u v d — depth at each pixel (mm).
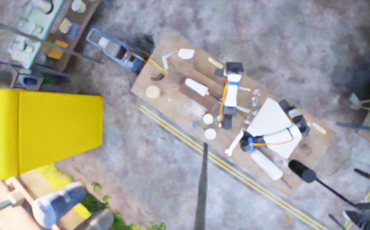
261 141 826
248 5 1950
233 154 1195
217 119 1227
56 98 1574
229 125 859
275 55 1872
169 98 1301
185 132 2081
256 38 1924
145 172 2189
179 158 2093
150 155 2179
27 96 1280
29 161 1292
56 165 2545
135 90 1378
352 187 1632
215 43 2031
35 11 1764
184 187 2068
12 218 2244
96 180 2361
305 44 1796
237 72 789
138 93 1371
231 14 1995
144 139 2203
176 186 2091
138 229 2195
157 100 1333
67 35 2184
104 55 2377
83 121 1962
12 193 2083
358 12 1659
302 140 1091
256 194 1874
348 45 1685
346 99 1670
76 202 2178
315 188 1727
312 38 1779
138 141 2221
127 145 2256
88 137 2050
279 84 1856
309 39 1787
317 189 1722
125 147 2263
